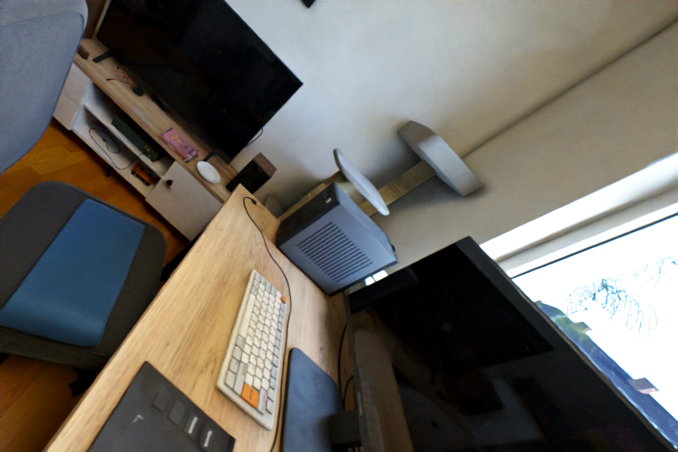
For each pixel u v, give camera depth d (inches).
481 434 12.93
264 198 67.36
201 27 47.04
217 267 24.39
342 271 32.42
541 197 33.51
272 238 34.72
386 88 50.14
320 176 60.88
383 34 46.89
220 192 52.80
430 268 22.07
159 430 13.52
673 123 28.35
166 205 56.44
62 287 23.96
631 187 28.26
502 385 13.62
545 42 41.68
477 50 44.30
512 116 46.65
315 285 34.53
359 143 55.56
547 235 32.41
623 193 28.66
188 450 13.81
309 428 19.53
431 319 18.90
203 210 54.24
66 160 56.14
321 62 51.33
